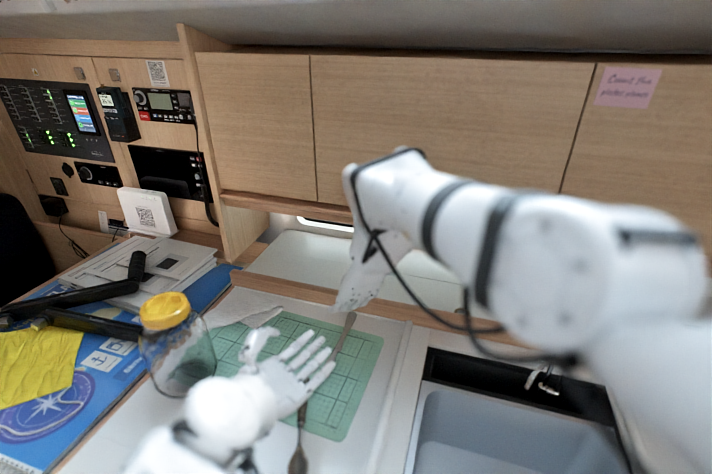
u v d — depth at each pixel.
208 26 0.743
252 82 0.760
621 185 0.645
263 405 0.394
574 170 0.657
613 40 0.609
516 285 0.229
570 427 0.641
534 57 0.691
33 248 1.281
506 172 0.694
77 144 1.160
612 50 0.784
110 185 1.199
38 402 0.653
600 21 0.536
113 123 1.021
